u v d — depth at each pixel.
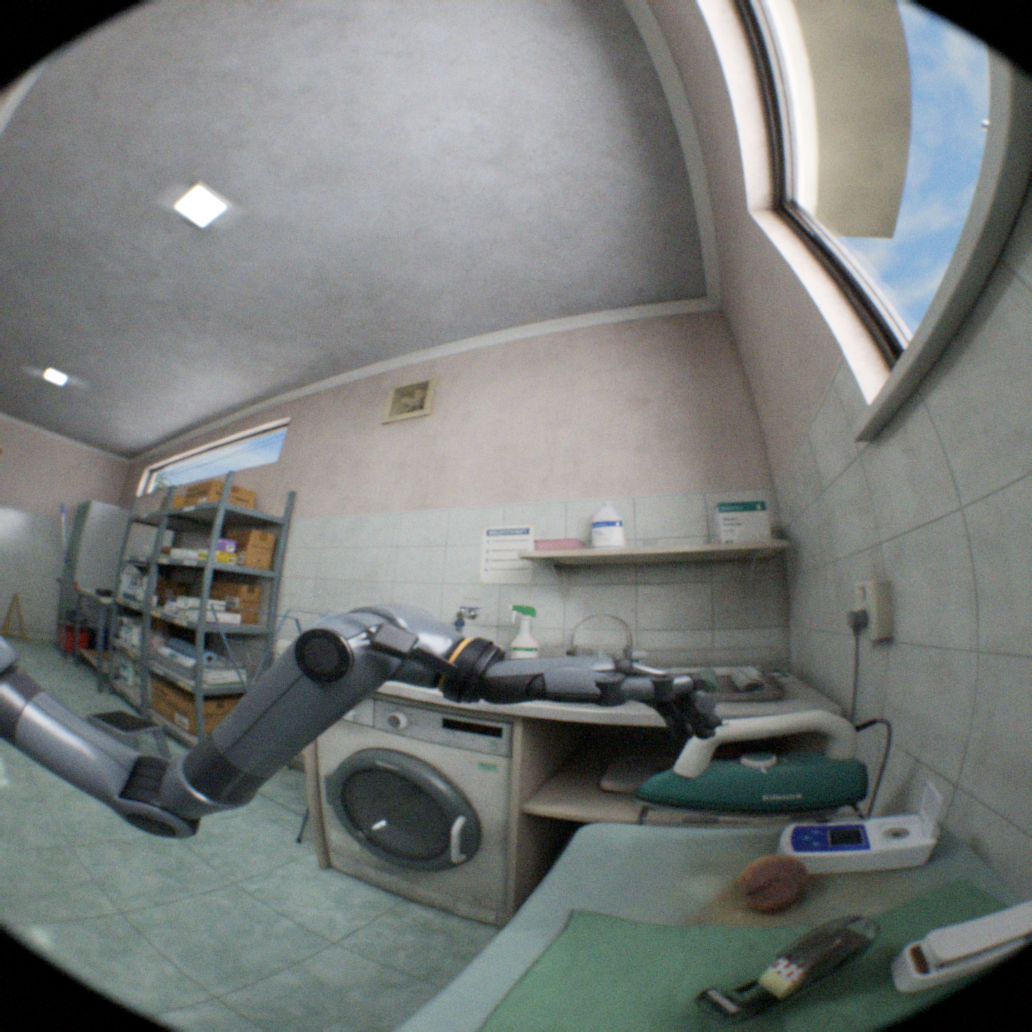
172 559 1.792
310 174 0.909
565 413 1.708
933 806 0.144
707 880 0.183
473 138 0.834
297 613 1.893
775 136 0.451
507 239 1.334
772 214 0.697
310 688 0.222
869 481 0.556
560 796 0.763
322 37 0.303
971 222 0.129
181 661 1.616
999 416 0.223
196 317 1.624
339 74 0.484
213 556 1.652
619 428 1.595
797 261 0.634
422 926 0.548
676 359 1.606
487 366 1.968
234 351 1.992
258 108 0.544
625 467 1.533
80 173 0.473
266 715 0.220
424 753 0.831
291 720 0.222
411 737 0.860
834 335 0.568
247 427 2.705
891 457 0.468
